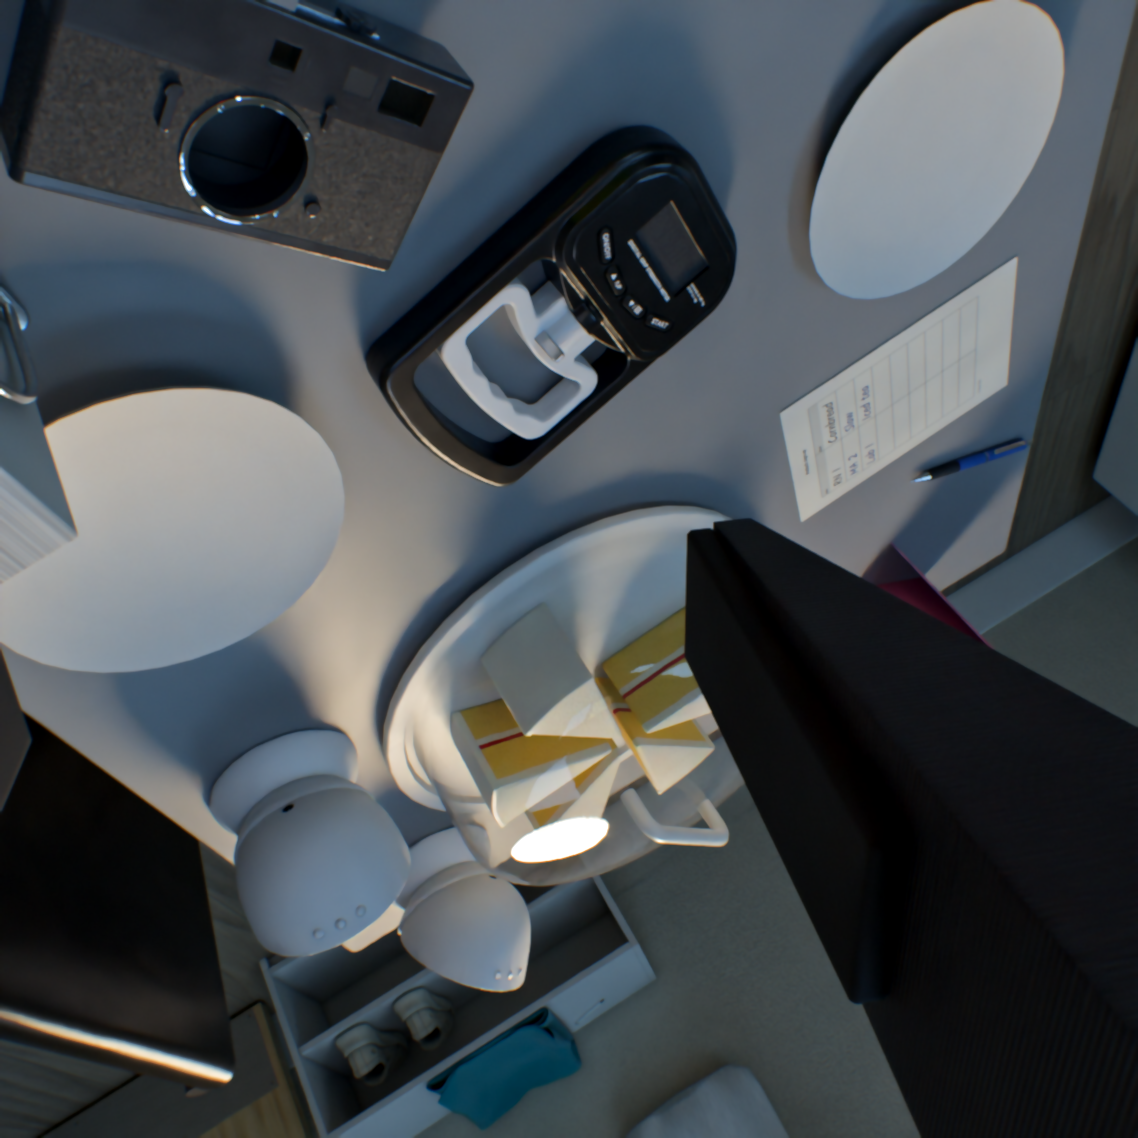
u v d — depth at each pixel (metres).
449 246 0.515
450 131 0.430
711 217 0.546
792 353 0.702
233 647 0.632
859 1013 2.518
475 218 0.511
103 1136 2.541
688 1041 2.553
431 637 0.705
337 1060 2.520
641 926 2.720
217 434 0.503
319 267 0.488
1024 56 0.610
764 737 0.063
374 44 0.391
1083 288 2.272
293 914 0.659
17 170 0.365
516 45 0.461
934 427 0.855
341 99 0.399
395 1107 2.330
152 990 0.766
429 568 0.671
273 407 0.495
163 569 0.543
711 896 2.729
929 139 0.624
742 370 0.689
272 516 0.555
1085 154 0.710
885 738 0.051
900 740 0.050
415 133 0.423
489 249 0.517
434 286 0.526
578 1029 2.607
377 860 0.680
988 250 0.730
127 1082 2.616
